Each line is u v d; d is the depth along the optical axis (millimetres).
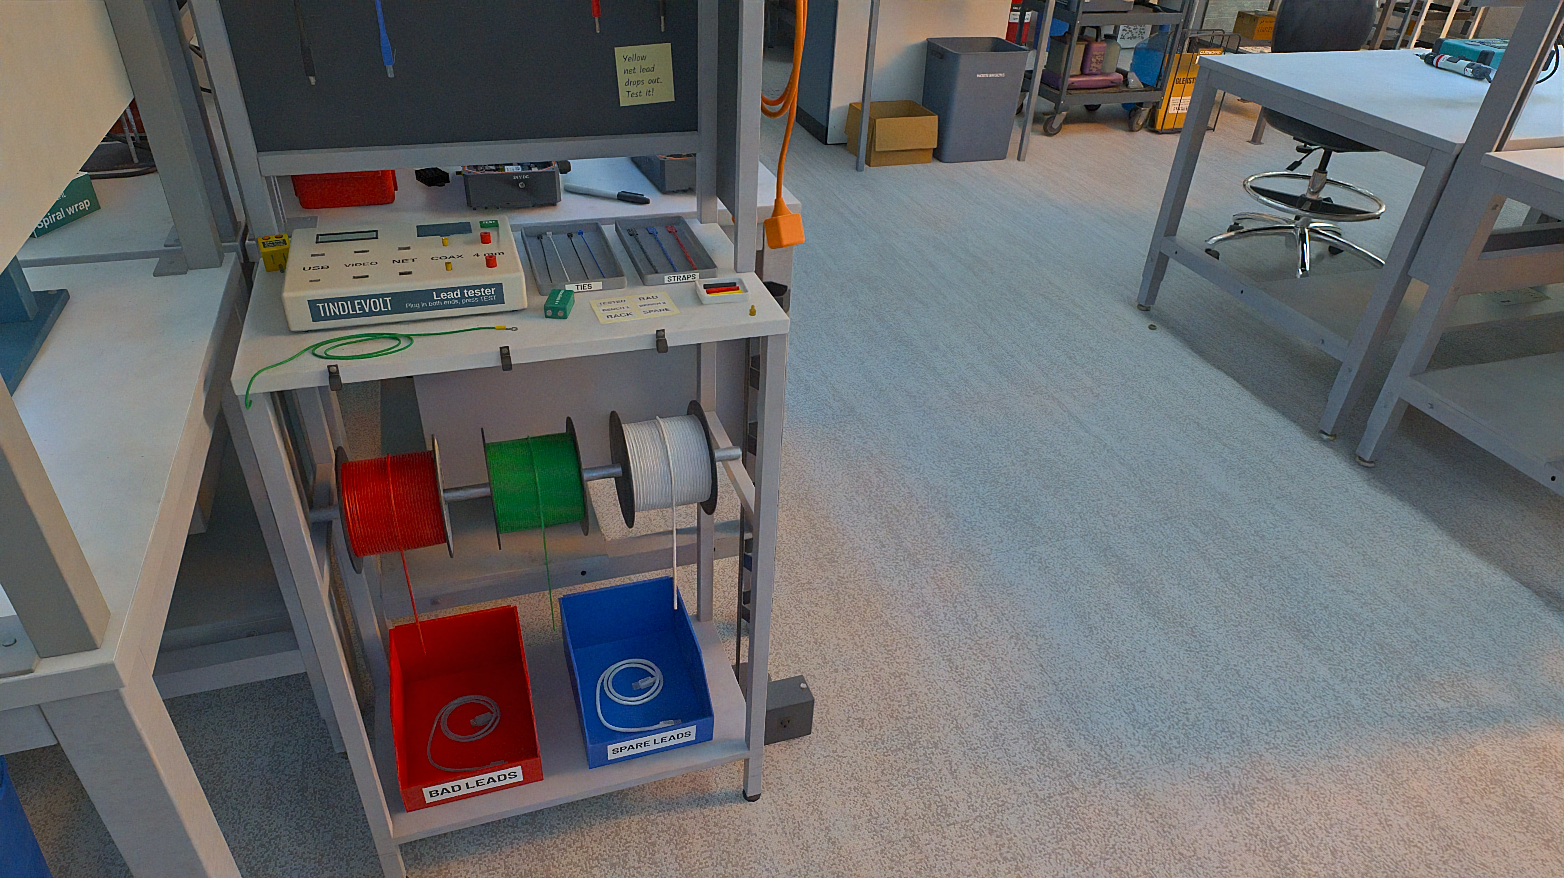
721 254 1284
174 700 1755
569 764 1525
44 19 831
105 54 978
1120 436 2658
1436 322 2343
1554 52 2928
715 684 1677
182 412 909
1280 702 1879
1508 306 2806
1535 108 2546
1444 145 2247
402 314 1066
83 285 1118
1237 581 2173
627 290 1177
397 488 1239
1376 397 2911
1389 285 2436
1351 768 1755
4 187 706
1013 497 2398
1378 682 1936
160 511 790
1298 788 1713
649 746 1531
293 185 1340
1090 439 2638
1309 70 2808
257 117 1135
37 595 626
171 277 1147
